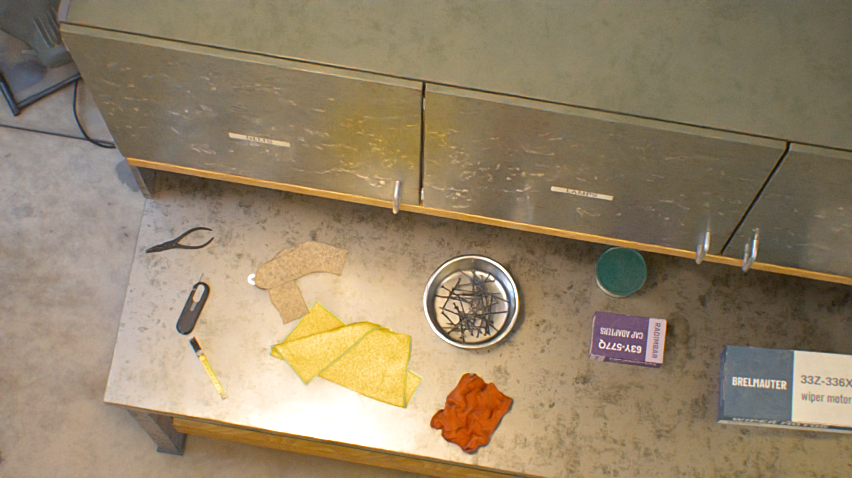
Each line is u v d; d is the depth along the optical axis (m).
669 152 3.463
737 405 4.317
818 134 3.345
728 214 3.774
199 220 4.507
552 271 4.481
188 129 3.842
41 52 5.250
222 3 3.398
